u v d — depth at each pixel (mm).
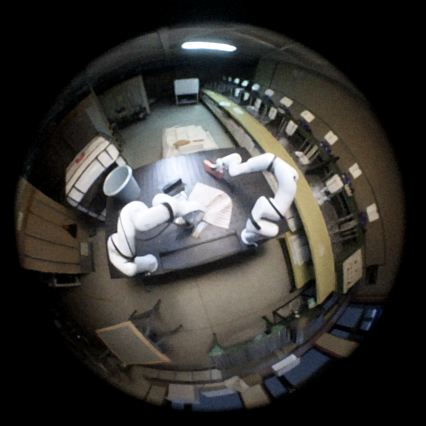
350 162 840
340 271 675
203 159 1062
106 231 768
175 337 1088
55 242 532
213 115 2953
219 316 1288
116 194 645
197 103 3373
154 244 777
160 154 2199
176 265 741
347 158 878
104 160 836
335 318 603
